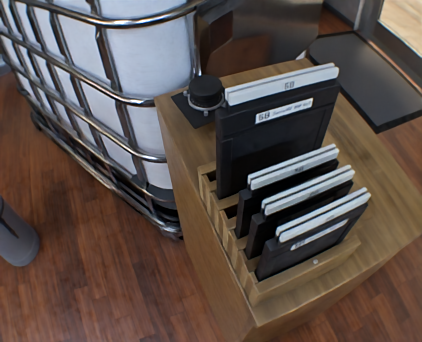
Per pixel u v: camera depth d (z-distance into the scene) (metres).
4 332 1.095
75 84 0.907
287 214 0.322
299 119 0.366
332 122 0.604
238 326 0.588
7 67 2.117
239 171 0.403
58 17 0.742
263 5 0.777
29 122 1.795
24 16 0.869
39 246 1.336
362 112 1.720
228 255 0.466
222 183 0.407
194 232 0.759
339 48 2.087
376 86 1.849
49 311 1.165
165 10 0.564
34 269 1.272
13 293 1.203
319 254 0.381
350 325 1.087
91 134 1.180
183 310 1.173
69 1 0.641
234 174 0.404
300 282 0.408
